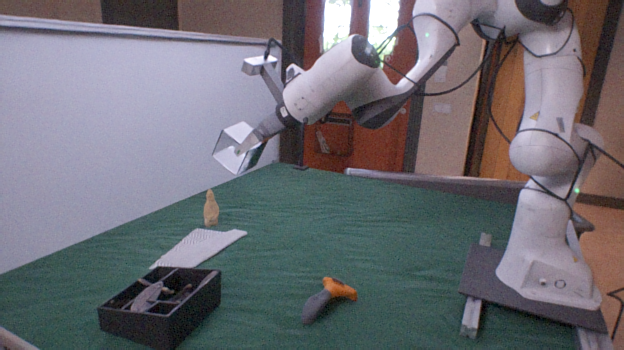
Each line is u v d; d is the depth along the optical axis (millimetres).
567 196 865
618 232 3666
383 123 784
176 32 1316
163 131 1366
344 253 1157
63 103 1043
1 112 917
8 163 949
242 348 771
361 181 1821
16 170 968
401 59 3670
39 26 940
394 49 3674
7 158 945
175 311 739
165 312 777
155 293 802
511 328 864
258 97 1844
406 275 1055
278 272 1042
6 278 959
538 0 759
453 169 3554
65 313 846
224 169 1708
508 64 4375
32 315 835
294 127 798
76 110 1077
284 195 1600
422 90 3472
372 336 820
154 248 1135
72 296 904
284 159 4242
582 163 844
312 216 1408
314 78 714
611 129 4127
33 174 1005
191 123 1481
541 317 905
